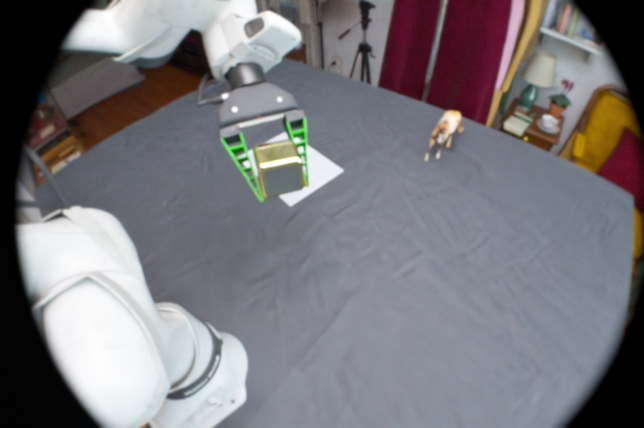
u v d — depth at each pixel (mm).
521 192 785
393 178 834
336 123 1028
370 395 481
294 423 454
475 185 807
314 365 517
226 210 771
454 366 505
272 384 496
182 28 323
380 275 633
